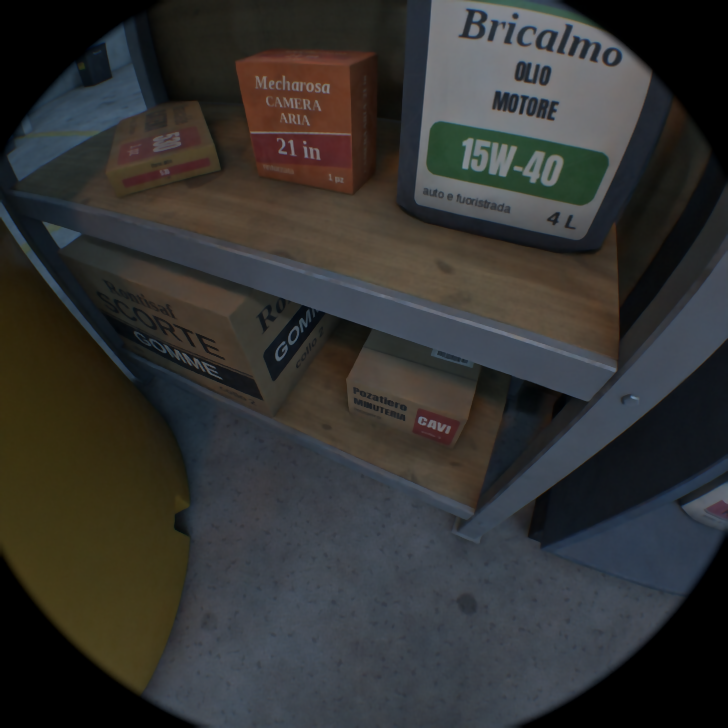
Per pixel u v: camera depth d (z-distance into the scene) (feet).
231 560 2.089
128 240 1.276
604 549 1.731
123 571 1.449
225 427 2.658
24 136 8.362
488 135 0.822
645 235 1.621
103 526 1.362
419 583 2.003
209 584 2.000
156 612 1.680
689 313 0.576
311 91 1.006
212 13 1.657
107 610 1.311
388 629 1.856
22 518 0.955
